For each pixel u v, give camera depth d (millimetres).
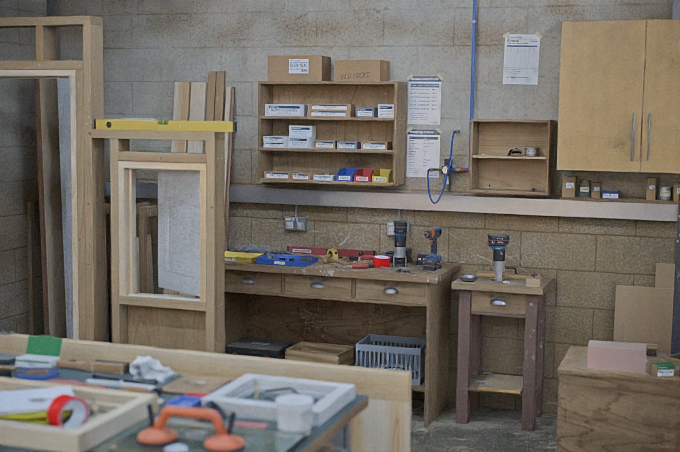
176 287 5516
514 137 6281
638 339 6063
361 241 6673
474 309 6066
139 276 6942
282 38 6721
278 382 3545
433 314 6060
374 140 6572
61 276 6971
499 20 6252
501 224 6364
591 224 6186
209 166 5153
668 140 5694
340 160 6659
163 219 5568
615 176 6115
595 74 5788
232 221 6961
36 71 5431
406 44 6455
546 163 6052
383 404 3774
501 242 6038
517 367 6415
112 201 5354
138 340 5482
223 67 6877
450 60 6373
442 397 6385
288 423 3064
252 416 3249
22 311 7003
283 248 6857
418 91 6455
